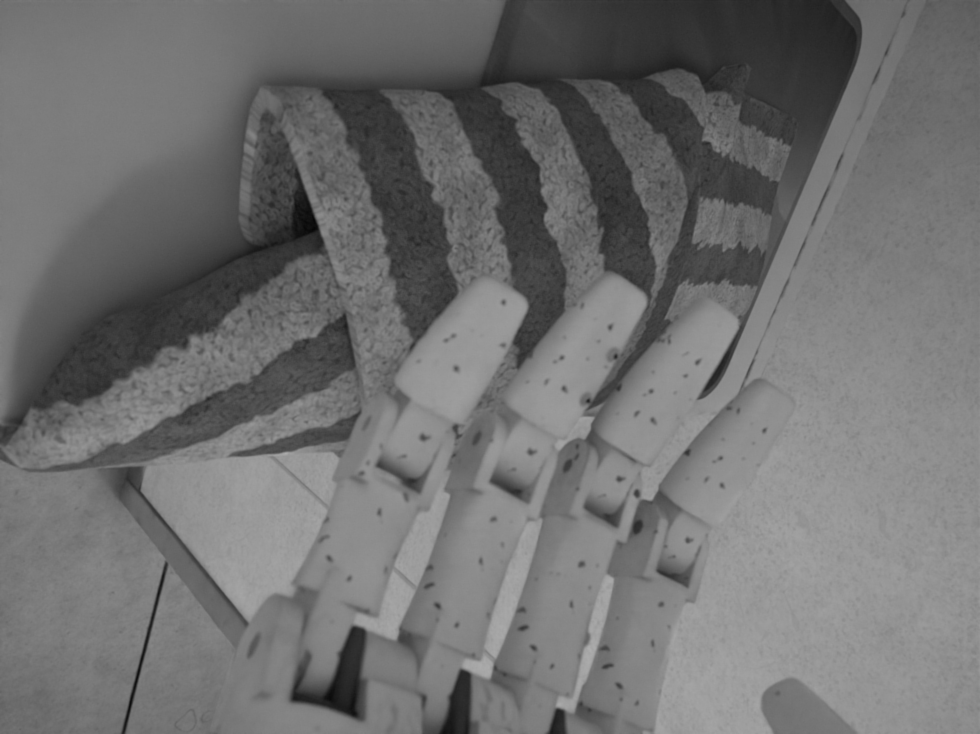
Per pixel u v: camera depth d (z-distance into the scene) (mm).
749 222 288
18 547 1127
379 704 110
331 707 107
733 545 559
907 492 486
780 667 534
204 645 1453
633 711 140
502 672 138
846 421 511
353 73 176
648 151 201
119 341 149
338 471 131
